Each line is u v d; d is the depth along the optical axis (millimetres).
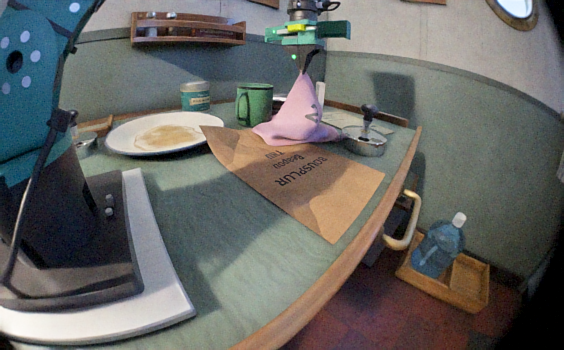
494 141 400
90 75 406
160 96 577
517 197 253
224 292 93
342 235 138
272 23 766
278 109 490
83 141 233
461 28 427
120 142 283
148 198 159
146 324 56
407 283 555
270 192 194
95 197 125
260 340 51
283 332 55
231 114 508
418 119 740
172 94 602
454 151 597
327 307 551
